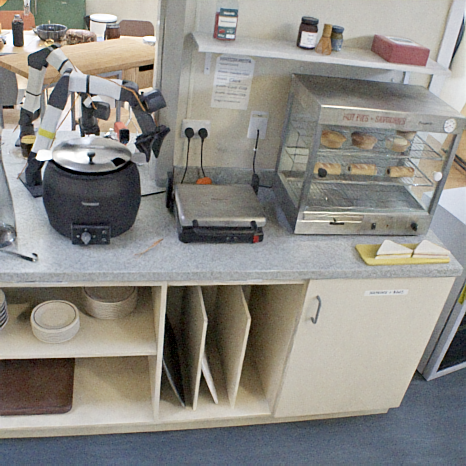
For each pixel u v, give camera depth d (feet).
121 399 7.385
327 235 6.683
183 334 8.330
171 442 7.362
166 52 6.217
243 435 7.613
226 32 5.963
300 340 6.705
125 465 6.965
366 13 6.562
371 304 6.588
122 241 6.012
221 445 7.426
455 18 6.737
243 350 6.899
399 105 6.052
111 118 12.589
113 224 5.775
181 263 5.813
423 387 8.816
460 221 7.826
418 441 7.866
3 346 6.225
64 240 5.885
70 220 5.629
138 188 5.945
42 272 5.392
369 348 7.038
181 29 6.102
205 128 6.992
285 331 6.924
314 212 6.402
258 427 7.762
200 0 6.132
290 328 6.732
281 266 6.004
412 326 6.961
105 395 7.404
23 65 9.886
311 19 6.094
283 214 6.976
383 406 7.829
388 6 6.557
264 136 7.215
